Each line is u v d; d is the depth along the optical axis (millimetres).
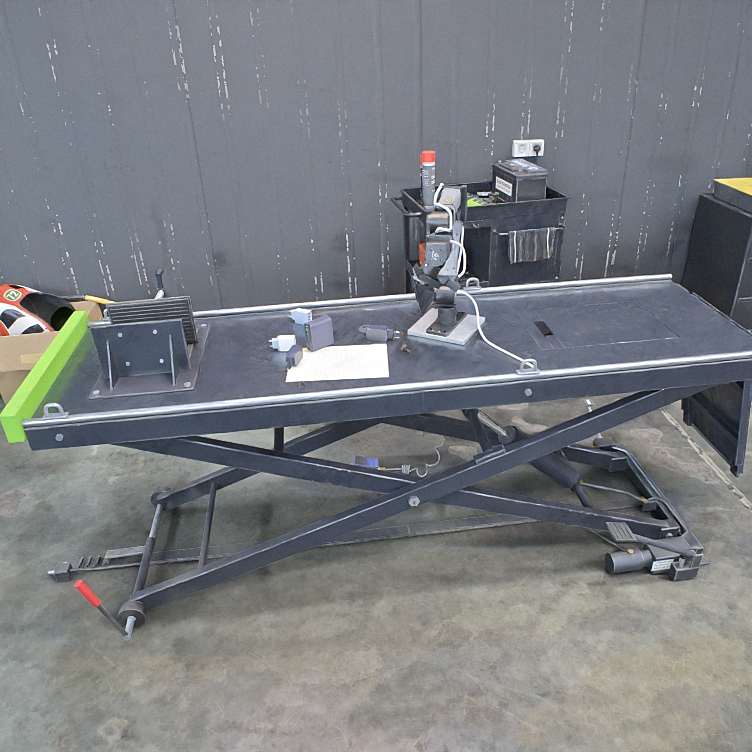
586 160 3637
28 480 2795
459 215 1983
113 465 2873
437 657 1953
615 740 1693
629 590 2145
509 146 3547
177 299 1962
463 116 3438
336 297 3869
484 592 2169
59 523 2543
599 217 3819
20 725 1781
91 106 3183
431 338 2034
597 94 3457
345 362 1920
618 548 2317
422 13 3163
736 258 3476
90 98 3164
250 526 2498
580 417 1961
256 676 1915
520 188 3181
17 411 1640
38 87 3106
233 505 2610
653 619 2035
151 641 2036
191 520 2538
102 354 1839
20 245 3478
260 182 3480
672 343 1951
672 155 3681
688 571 2145
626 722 1736
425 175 3190
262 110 3297
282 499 2632
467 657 1948
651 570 2176
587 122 3530
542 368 1845
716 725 1709
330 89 3290
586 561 2270
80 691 1879
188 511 2586
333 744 1721
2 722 1789
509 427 2271
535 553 2316
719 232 3603
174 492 2525
